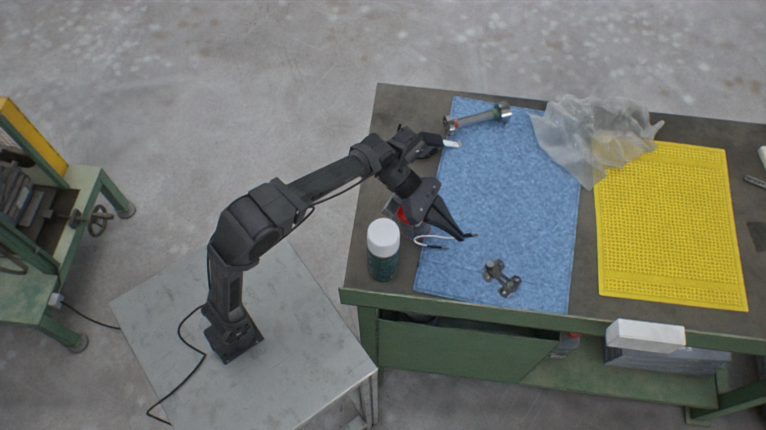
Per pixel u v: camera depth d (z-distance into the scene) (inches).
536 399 79.26
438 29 108.91
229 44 106.59
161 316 50.64
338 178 40.48
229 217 37.40
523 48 107.11
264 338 49.91
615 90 103.06
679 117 59.51
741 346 47.32
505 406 78.80
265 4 111.15
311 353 49.39
